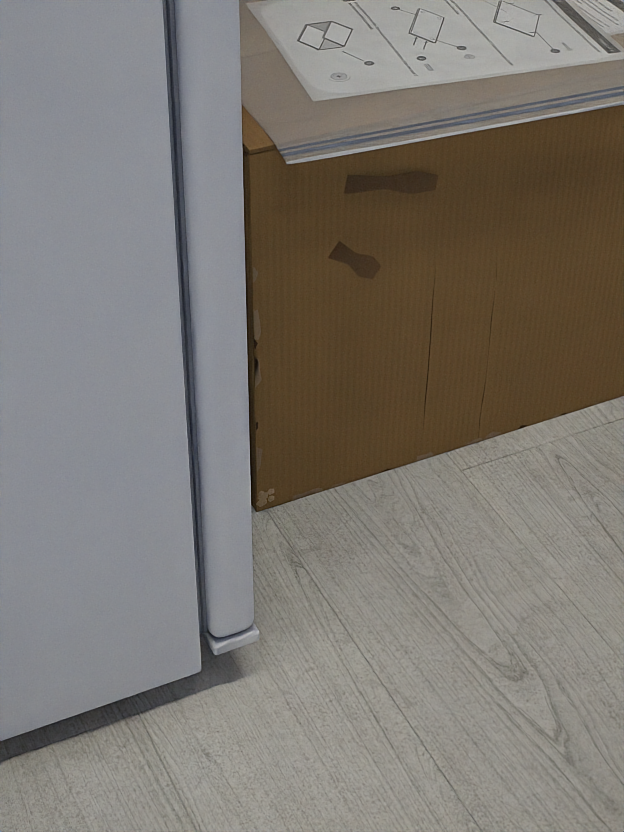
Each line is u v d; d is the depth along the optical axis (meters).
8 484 0.984
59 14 0.805
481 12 1.346
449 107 1.205
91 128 0.856
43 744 1.167
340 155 1.148
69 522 1.028
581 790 1.136
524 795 1.132
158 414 1.007
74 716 1.189
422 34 1.308
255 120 1.180
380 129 1.186
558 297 1.391
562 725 1.187
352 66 1.258
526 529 1.368
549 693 1.213
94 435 0.992
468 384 1.407
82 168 0.869
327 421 1.351
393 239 1.261
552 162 1.288
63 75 0.828
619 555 1.342
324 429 1.356
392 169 1.214
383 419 1.384
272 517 1.378
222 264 0.956
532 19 1.338
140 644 1.135
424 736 1.177
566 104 1.219
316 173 1.183
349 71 1.250
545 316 1.398
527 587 1.309
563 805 1.125
